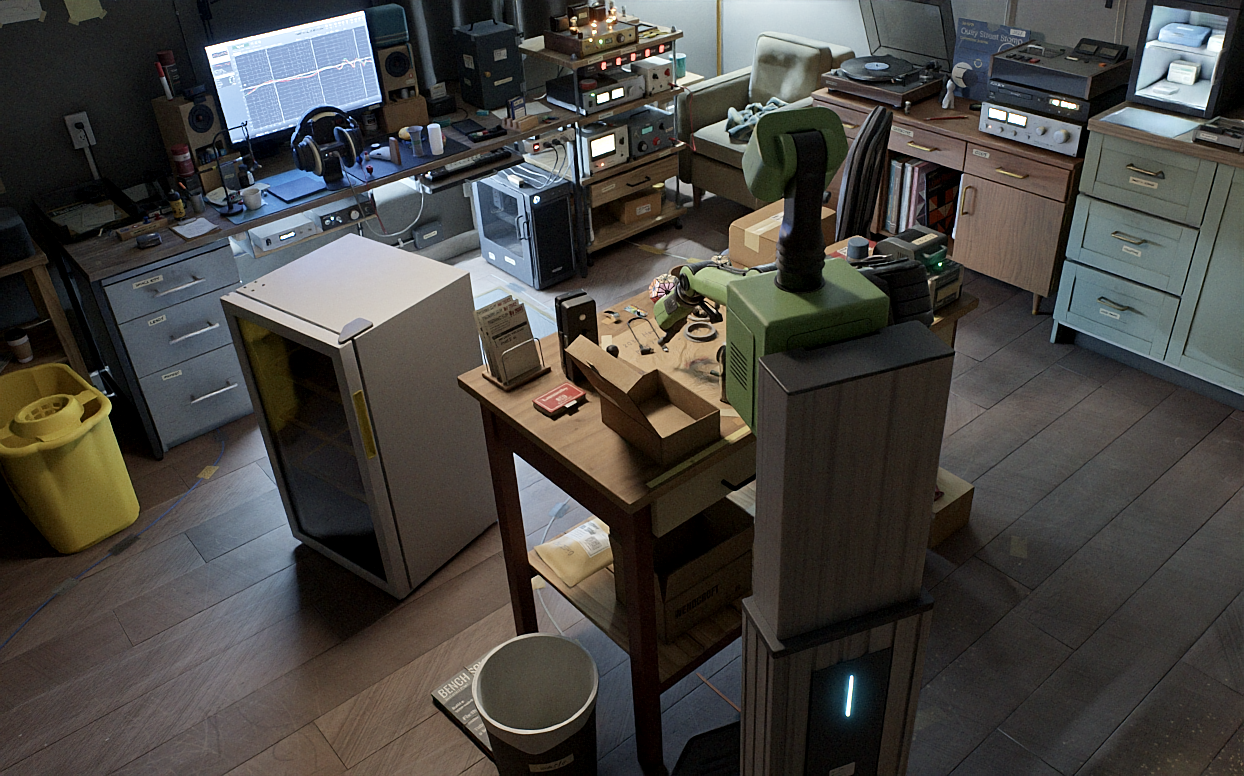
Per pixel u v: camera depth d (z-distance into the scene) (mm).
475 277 4548
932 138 3999
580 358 1921
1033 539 2961
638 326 2415
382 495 2690
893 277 1443
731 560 2351
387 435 2640
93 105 3517
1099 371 3661
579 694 2334
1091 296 3619
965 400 3559
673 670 2269
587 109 4217
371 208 3644
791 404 1230
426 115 4047
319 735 2521
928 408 1310
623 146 4423
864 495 1354
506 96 4194
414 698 2601
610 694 2579
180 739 2531
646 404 2138
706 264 2048
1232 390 3363
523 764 2156
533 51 4234
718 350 2102
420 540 2871
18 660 2779
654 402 2143
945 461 3284
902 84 4190
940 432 1340
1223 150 3064
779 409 1258
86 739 2545
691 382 2203
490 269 4606
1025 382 3630
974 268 4083
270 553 3091
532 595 2628
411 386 2660
